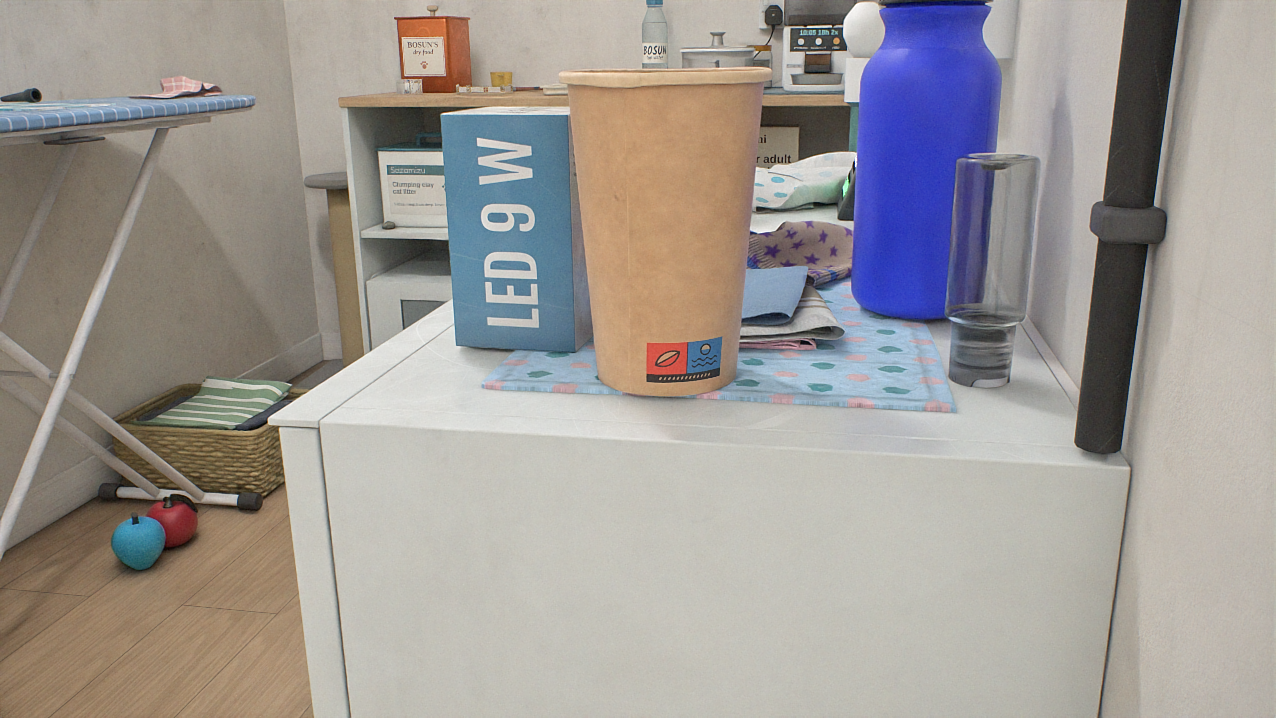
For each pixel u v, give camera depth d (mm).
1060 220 503
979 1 516
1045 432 400
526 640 435
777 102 2376
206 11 2684
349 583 443
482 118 480
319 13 3041
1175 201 335
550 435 405
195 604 1878
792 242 676
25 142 1635
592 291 445
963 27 514
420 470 420
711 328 434
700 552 407
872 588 398
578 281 500
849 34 1048
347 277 3014
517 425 414
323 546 442
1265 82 269
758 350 506
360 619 448
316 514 438
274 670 1673
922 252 534
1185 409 318
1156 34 329
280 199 3078
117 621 1825
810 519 395
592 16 2897
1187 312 320
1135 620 359
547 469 410
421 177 2686
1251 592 264
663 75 388
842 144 2870
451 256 504
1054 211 518
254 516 2232
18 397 1891
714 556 407
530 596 428
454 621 439
